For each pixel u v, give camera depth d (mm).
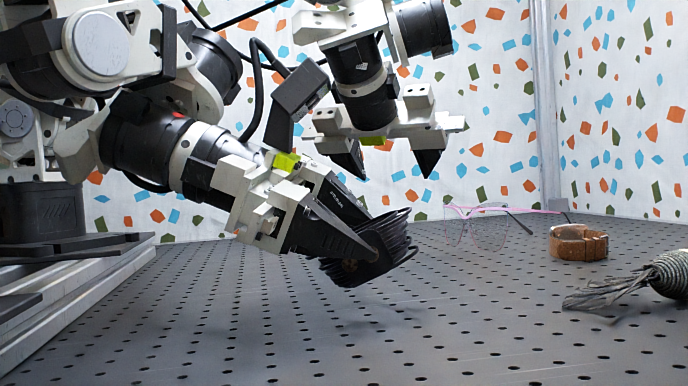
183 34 512
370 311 485
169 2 1144
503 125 1239
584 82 1112
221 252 957
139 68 439
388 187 1211
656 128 927
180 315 523
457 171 1229
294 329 446
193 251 1000
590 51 1086
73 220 730
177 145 474
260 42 480
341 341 406
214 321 491
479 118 1232
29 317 430
